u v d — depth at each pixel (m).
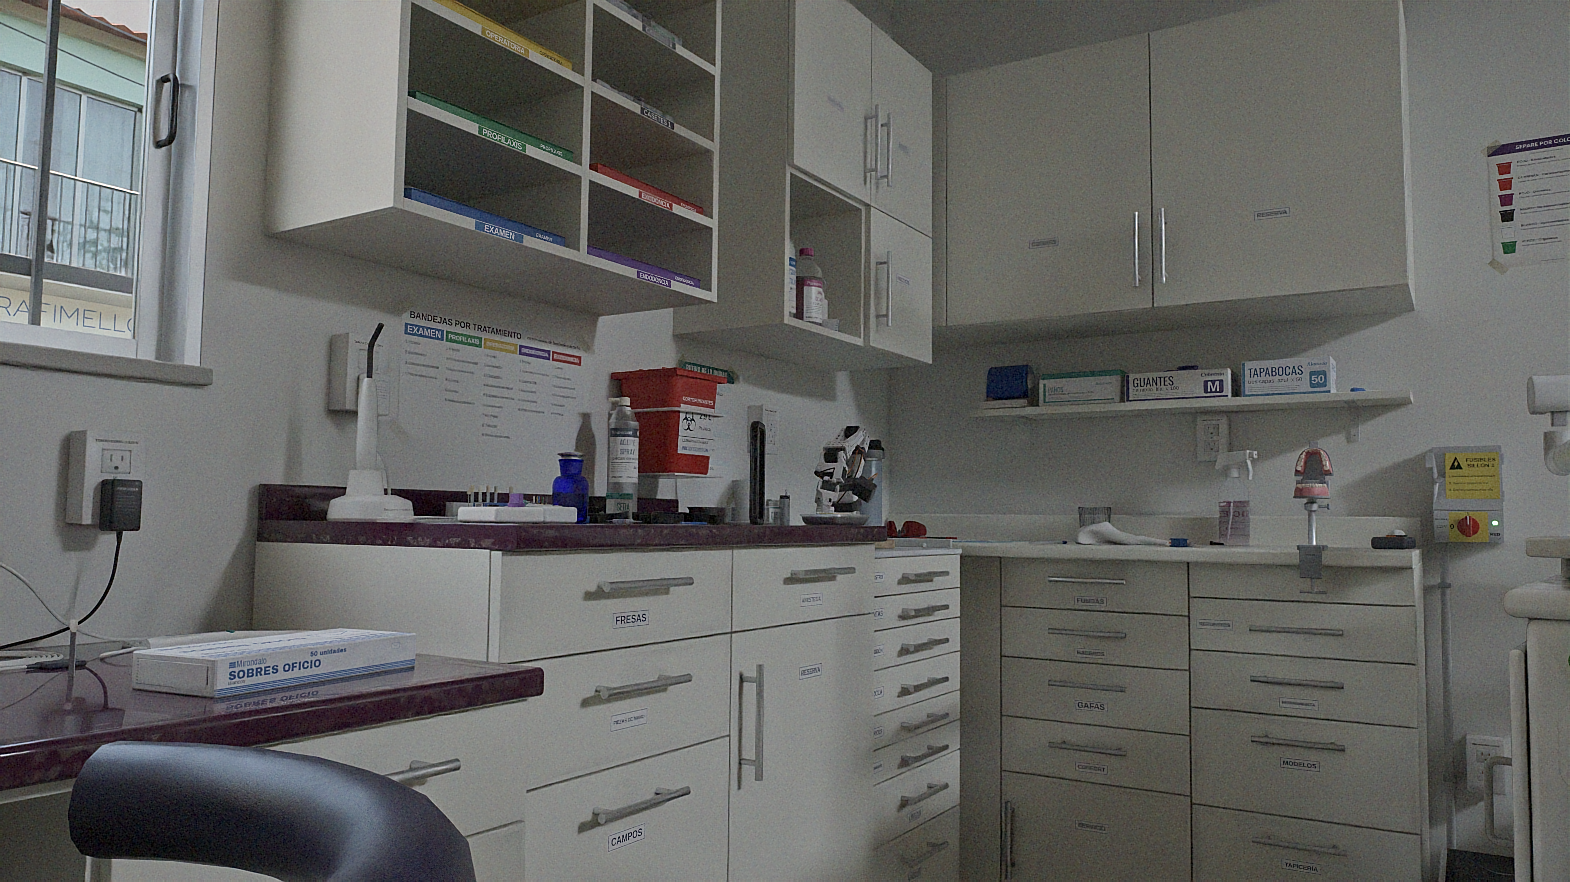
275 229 1.507
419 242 1.553
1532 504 2.319
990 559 2.531
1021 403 2.804
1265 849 2.179
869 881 1.949
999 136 2.688
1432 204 2.455
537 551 1.278
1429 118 2.469
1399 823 2.057
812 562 1.810
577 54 1.692
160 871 0.819
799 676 1.765
